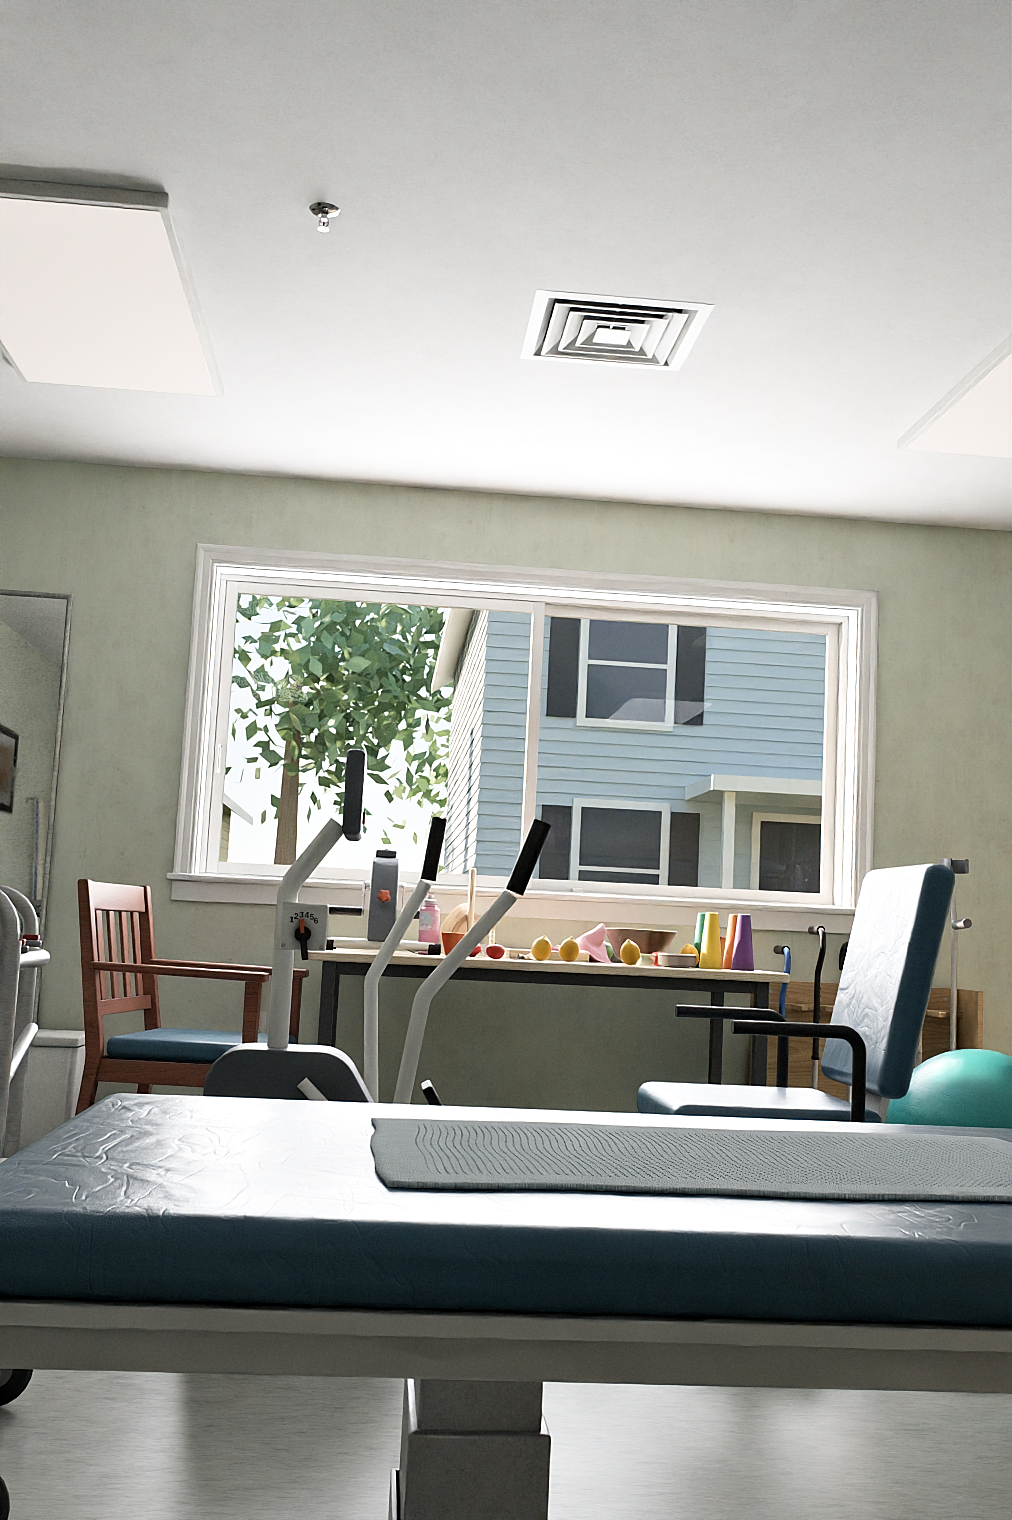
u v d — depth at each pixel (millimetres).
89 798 5245
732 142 3009
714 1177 1273
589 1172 1262
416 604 5528
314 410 4705
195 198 3356
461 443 4954
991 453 4682
